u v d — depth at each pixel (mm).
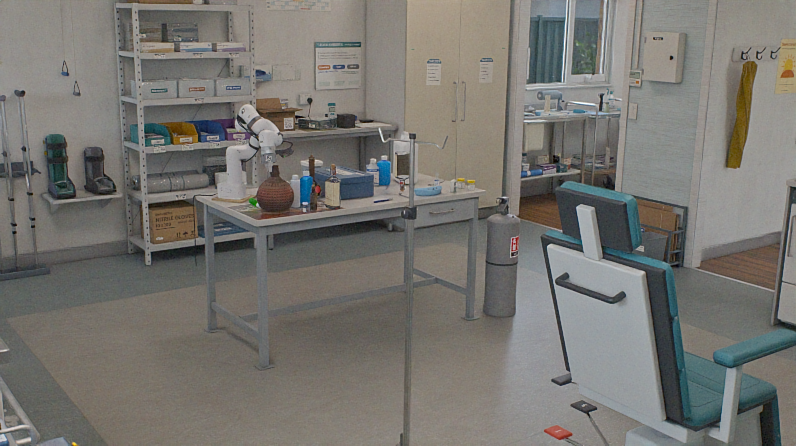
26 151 5980
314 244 7074
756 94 6772
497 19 7598
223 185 4823
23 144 6066
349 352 4856
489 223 5382
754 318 5514
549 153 9144
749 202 7017
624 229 2675
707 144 6380
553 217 8151
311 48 7293
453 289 5510
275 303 5642
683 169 6527
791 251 5217
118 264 6435
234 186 4810
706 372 3198
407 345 3323
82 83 6291
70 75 6233
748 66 6476
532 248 7065
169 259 6585
